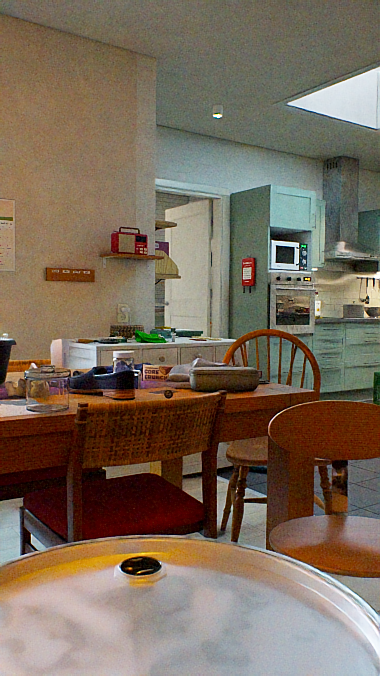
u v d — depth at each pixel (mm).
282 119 5211
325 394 6100
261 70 4127
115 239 3726
